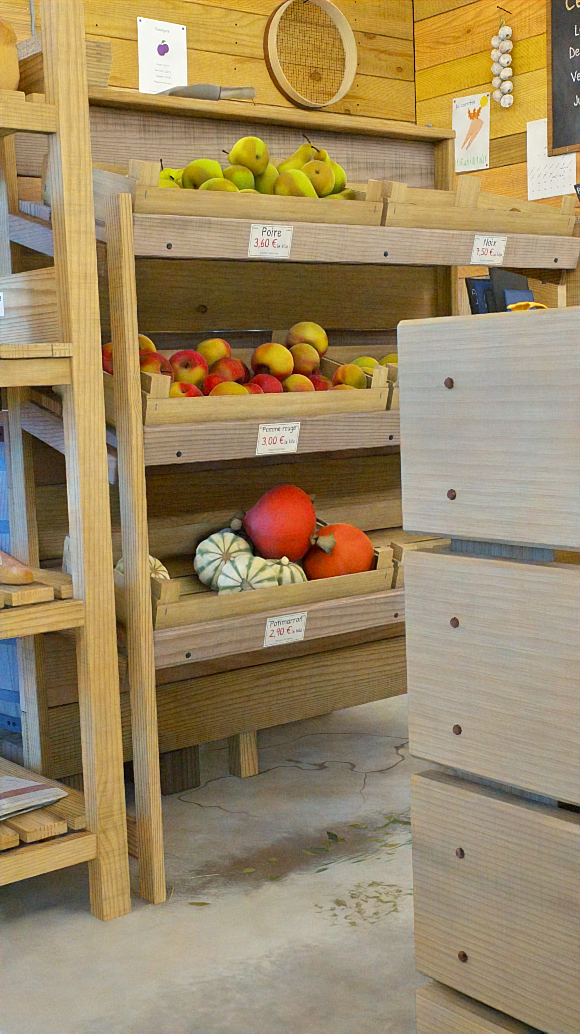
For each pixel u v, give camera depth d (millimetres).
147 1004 1741
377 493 2857
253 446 2143
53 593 1967
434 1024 1019
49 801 2080
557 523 873
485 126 5317
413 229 2317
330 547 2291
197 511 2568
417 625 989
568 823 895
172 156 2481
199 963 1858
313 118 2621
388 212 2292
